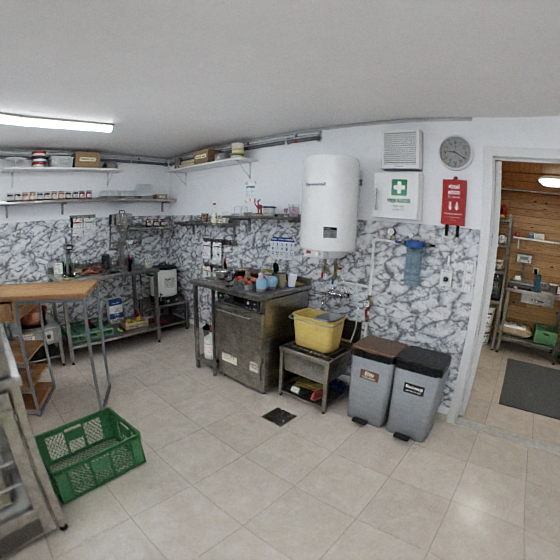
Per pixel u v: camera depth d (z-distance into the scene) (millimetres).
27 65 1205
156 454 1948
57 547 1143
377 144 2404
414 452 2023
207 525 1427
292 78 1658
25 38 1014
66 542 1174
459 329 2215
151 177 4095
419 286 2380
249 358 2761
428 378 2022
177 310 4594
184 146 3531
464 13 868
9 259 2892
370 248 2600
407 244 2265
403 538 1328
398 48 1182
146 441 2067
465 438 2115
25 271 3059
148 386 2826
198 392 2799
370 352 2266
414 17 933
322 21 1039
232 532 1396
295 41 1220
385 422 2386
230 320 2846
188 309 4403
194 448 2055
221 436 2211
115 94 1747
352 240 2419
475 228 2040
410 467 1876
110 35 1064
